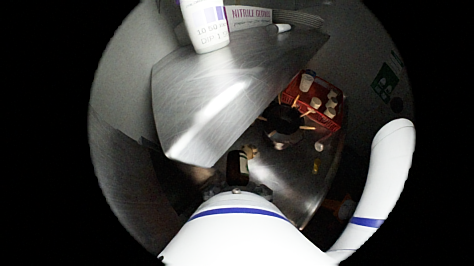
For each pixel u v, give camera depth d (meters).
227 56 0.050
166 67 0.070
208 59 0.052
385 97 0.250
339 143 0.497
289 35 0.089
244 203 0.057
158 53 0.137
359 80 0.473
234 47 0.060
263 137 0.582
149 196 0.056
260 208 0.053
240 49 0.056
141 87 0.144
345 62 0.490
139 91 0.142
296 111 0.438
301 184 0.435
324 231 0.555
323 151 0.512
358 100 0.596
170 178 0.232
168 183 0.229
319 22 0.150
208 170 0.442
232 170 0.234
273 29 0.079
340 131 0.563
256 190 0.194
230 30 0.123
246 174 0.236
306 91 0.756
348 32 0.259
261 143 0.584
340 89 0.714
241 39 0.076
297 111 0.441
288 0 0.264
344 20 0.196
